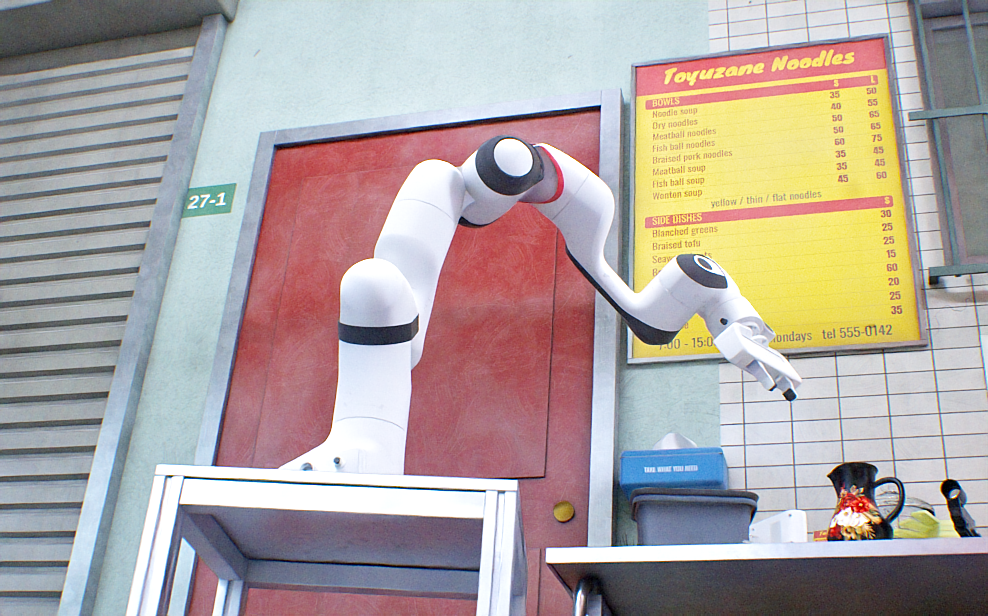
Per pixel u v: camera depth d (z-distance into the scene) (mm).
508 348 2760
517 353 2747
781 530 1825
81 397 3056
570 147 3006
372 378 1765
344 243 3039
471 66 3280
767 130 2911
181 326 3102
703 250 2792
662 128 2997
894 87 2868
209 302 3116
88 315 3175
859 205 2741
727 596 1957
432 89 3276
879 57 2930
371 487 1538
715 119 2968
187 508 1553
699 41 3111
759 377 2007
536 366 2717
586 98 3051
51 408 3053
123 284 3196
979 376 2471
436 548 1753
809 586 1882
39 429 3046
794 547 1758
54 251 3327
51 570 2826
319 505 1528
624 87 3101
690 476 2411
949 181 2771
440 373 2775
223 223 3239
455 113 3144
